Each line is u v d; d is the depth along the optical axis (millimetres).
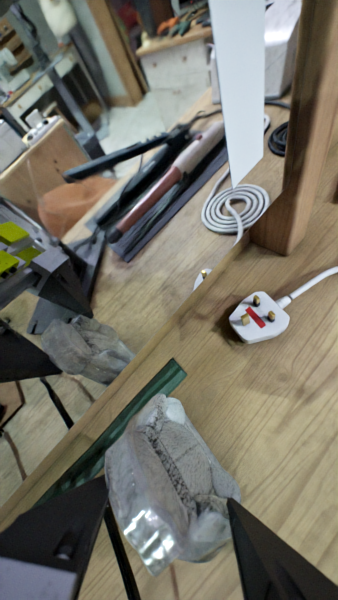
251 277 256
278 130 122
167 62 66
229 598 153
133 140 72
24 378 97
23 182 59
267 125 113
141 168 80
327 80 112
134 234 94
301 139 139
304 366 196
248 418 195
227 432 197
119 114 65
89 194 72
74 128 60
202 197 110
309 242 246
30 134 55
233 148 105
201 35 69
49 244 73
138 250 101
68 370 114
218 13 68
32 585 58
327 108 127
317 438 171
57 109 56
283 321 198
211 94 82
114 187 77
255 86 94
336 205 253
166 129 78
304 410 182
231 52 78
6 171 56
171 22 62
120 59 59
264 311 209
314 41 101
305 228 231
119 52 58
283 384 196
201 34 69
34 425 120
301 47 99
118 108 64
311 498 158
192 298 257
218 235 140
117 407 250
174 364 244
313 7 92
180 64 69
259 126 109
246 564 93
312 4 91
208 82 79
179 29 64
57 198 67
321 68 107
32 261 72
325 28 96
